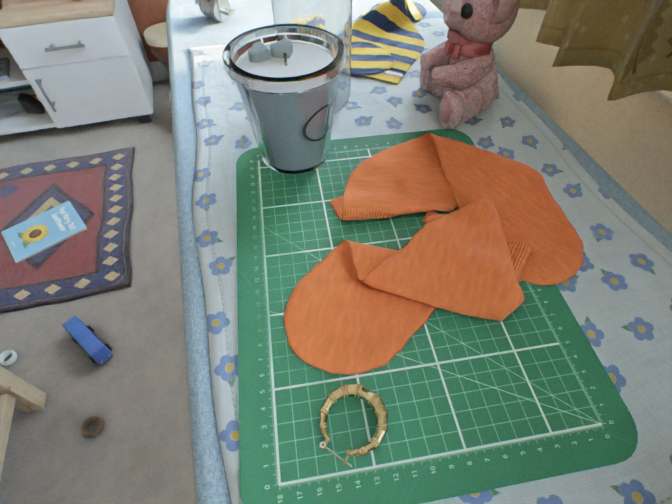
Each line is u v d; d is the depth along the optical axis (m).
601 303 0.280
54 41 1.514
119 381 1.142
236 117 0.411
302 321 0.263
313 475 0.212
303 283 0.281
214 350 0.257
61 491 0.975
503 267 0.269
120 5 1.660
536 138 0.393
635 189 0.549
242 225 0.319
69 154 1.750
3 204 1.556
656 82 0.425
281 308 0.273
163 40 1.785
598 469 0.216
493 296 0.262
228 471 0.215
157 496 0.971
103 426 1.056
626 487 0.211
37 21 1.453
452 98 0.377
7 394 0.984
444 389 0.240
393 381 0.243
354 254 0.289
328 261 0.294
